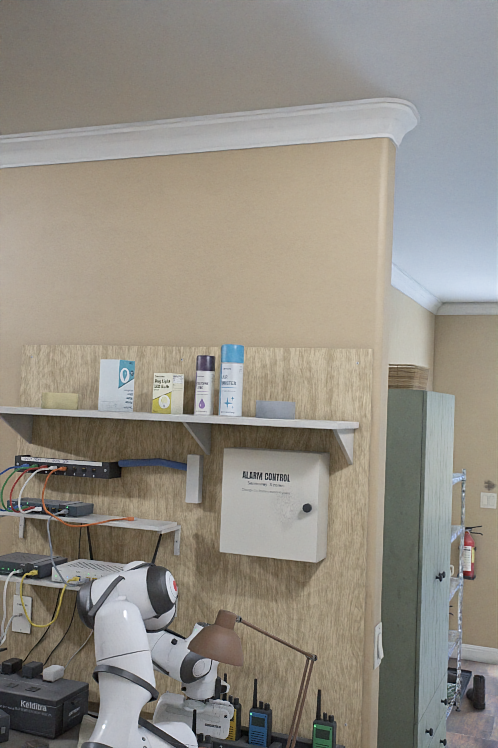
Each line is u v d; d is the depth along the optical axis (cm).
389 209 238.8
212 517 247.2
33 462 262.4
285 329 243.7
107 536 259.9
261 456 232.0
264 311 246.4
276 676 237.5
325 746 220.8
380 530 237.1
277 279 245.4
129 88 230.5
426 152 276.9
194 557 248.7
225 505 235.2
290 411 227.3
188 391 252.2
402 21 184.8
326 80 219.4
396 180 311.9
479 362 647.7
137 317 262.0
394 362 526.0
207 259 254.1
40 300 275.8
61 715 239.5
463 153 276.6
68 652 262.9
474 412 647.1
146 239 262.3
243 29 191.6
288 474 228.8
